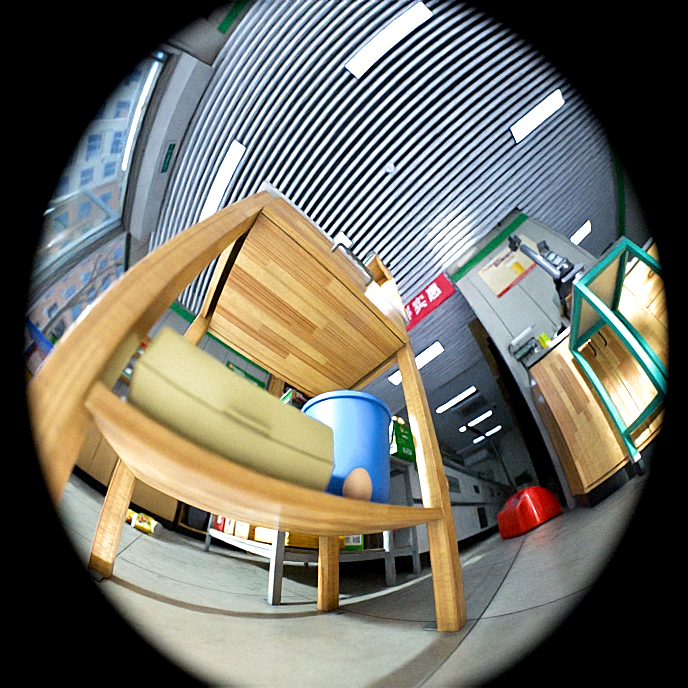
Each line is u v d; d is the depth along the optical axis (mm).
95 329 91
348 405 398
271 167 2235
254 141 1703
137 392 117
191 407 148
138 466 160
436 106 1455
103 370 93
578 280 512
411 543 934
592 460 501
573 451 606
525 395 1377
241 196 2091
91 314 90
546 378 881
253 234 420
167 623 110
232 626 185
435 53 1217
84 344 80
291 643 178
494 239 2307
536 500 947
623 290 535
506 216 2253
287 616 292
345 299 535
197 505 298
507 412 5849
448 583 234
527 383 1403
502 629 121
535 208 1984
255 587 484
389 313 608
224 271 497
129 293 126
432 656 124
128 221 1490
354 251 2621
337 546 492
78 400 67
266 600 370
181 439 123
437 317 3261
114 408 90
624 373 471
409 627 229
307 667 121
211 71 941
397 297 858
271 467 183
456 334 3499
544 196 1877
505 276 1985
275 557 442
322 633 227
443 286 2597
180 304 2968
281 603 376
